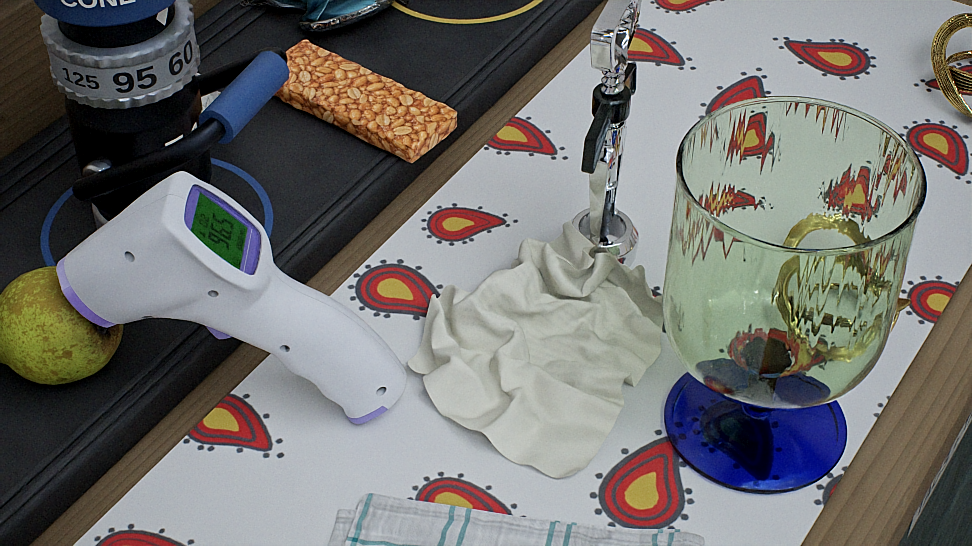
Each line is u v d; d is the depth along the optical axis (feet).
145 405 2.417
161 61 2.375
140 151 2.468
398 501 2.334
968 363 2.572
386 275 2.715
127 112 2.431
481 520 2.304
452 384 2.473
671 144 2.985
